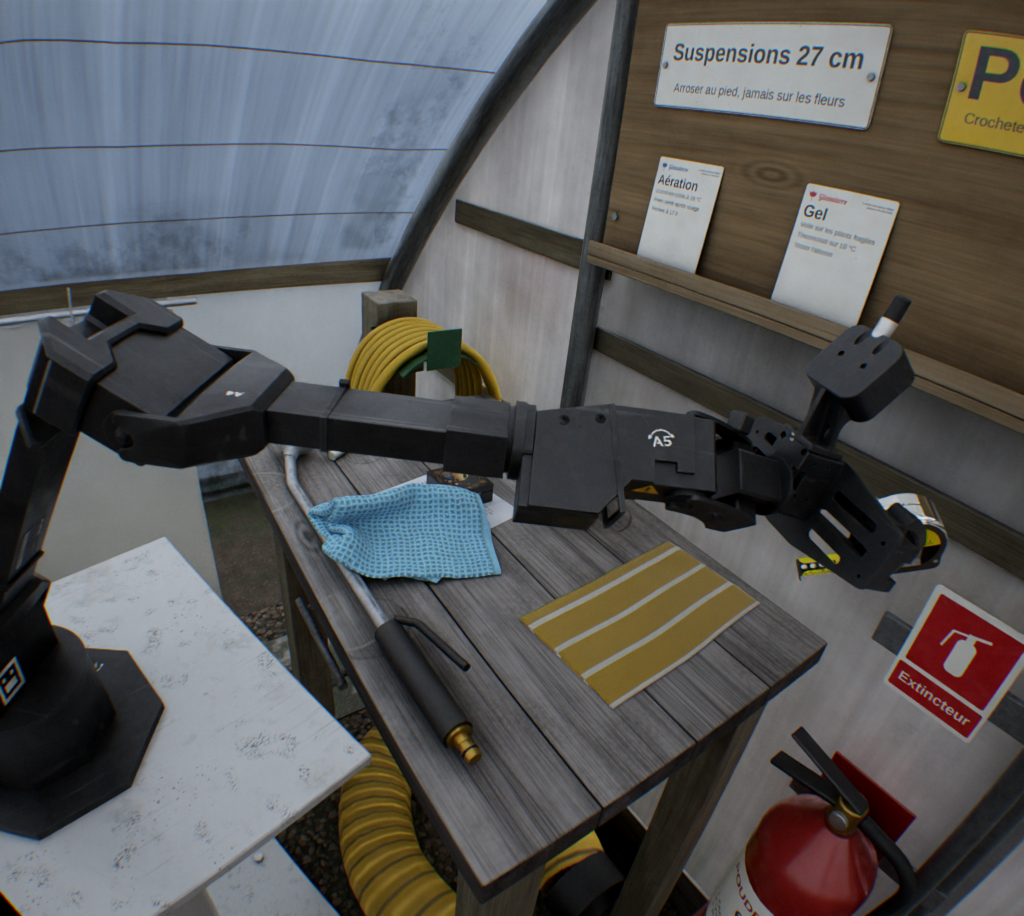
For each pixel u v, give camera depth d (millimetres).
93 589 649
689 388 884
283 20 799
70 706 442
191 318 1455
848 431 711
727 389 831
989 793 528
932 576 656
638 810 1213
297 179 1163
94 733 471
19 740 407
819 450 362
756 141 666
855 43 550
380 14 849
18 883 360
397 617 645
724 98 683
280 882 1110
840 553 361
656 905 1027
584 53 933
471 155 1190
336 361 1909
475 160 1225
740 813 972
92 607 625
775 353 771
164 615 634
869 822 602
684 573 807
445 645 601
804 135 618
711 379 857
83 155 887
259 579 1893
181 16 727
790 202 649
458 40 958
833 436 360
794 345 747
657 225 796
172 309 1394
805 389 746
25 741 411
